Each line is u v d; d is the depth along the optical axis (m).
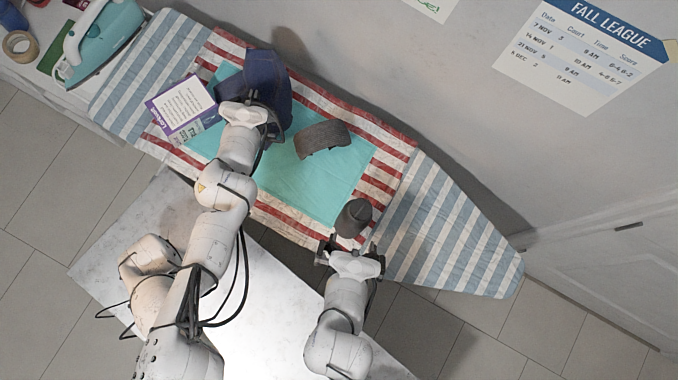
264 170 1.381
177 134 1.299
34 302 2.097
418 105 1.407
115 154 2.242
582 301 2.216
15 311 2.085
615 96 0.971
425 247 1.378
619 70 0.907
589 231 1.528
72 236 2.160
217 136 1.389
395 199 1.397
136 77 1.403
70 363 2.064
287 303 1.385
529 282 2.283
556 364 2.223
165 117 1.279
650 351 2.268
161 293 0.871
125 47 1.435
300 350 1.365
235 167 0.957
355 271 0.920
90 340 2.087
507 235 1.963
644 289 1.747
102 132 2.175
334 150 1.408
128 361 2.084
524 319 2.249
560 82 1.017
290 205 1.368
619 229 1.418
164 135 1.377
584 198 1.392
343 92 1.579
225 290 1.379
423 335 2.200
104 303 1.347
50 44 1.815
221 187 0.882
